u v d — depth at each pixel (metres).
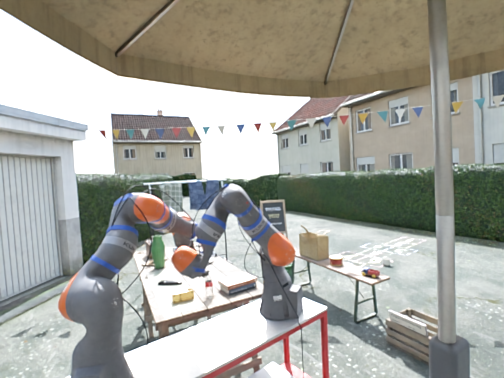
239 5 1.152
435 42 0.630
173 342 1.368
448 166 0.634
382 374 2.042
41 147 4.243
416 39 1.406
